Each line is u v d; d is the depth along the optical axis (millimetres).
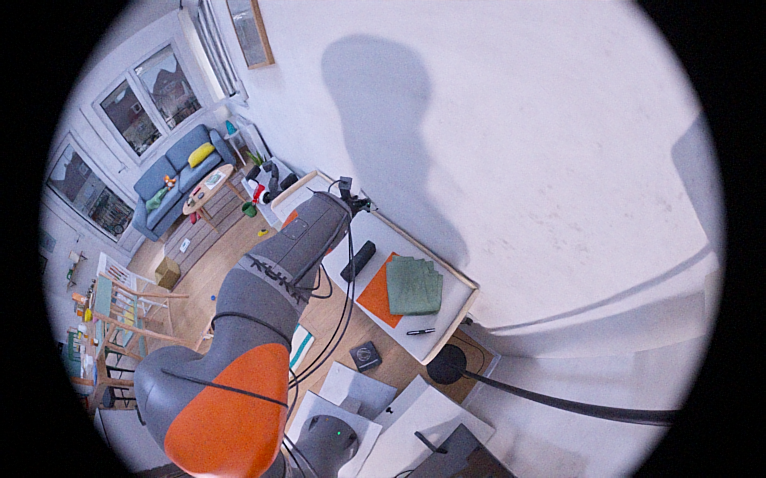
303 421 493
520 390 318
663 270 95
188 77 1149
